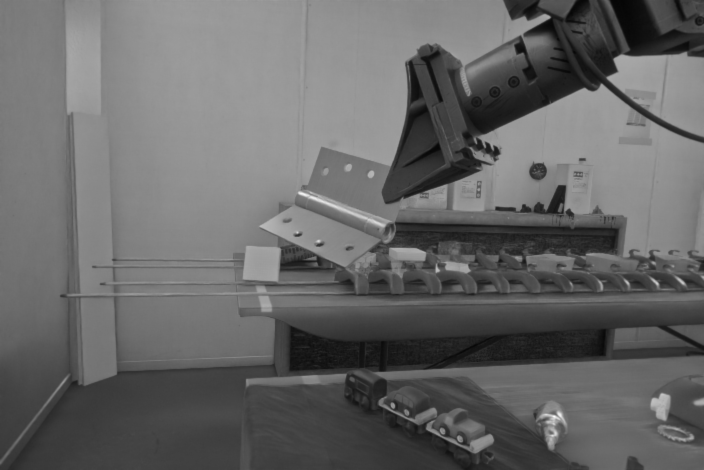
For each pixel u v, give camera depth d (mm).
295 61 2670
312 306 1142
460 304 1233
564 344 3007
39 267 2025
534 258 1646
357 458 522
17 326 1820
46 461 1794
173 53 2519
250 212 2704
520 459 535
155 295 1154
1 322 1687
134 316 2619
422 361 2788
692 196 3419
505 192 3066
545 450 556
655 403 649
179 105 2554
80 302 2395
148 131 2533
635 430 615
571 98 3103
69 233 2388
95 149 2422
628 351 3368
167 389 2435
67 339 2411
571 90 366
